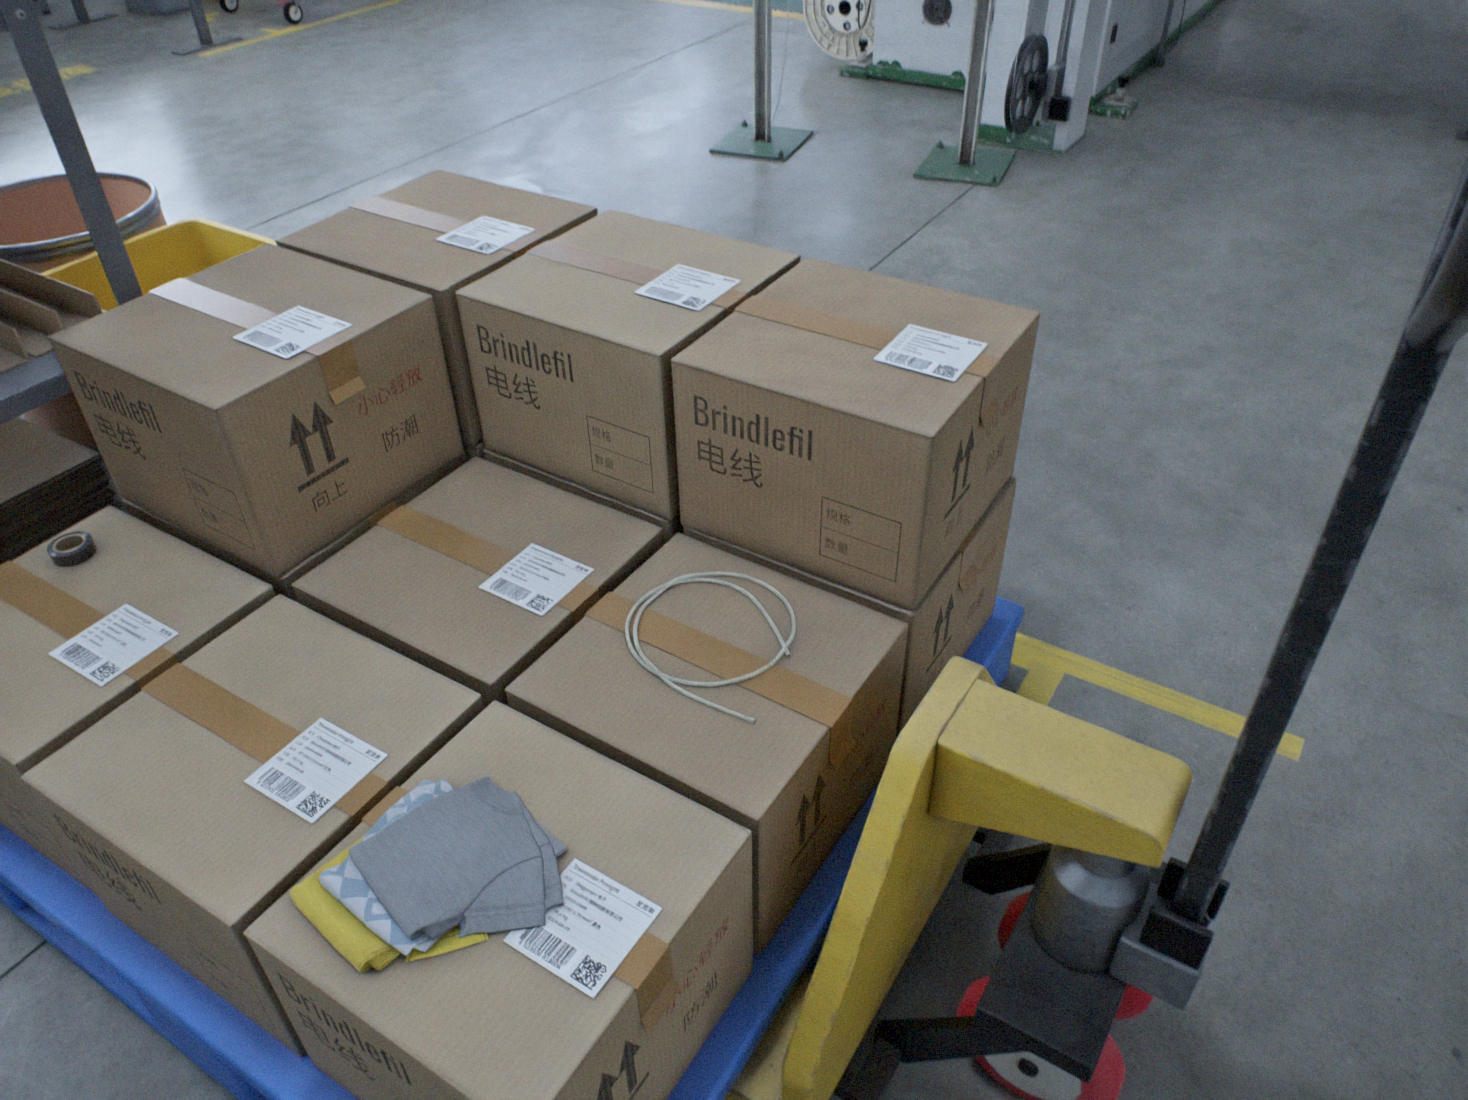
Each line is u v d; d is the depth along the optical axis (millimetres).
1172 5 4268
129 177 2275
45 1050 1291
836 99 4136
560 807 1069
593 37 4918
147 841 1046
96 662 1238
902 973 1349
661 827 1048
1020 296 2805
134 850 1039
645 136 3839
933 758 1040
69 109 1351
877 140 3764
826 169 3551
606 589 1344
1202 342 2597
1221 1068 1251
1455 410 2341
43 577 1361
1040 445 2263
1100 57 3844
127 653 1249
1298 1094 1226
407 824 1018
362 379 1357
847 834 1334
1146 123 3855
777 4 5331
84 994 1346
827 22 4515
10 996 1346
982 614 1579
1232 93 4112
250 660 1238
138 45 4949
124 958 1221
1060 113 3533
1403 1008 1303
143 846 1042
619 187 3457
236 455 1239
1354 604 1864
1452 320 512
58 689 1209
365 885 979
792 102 4116
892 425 1149
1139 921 1065
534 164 3636
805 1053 1052
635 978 926
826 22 4515
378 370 1375
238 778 1105
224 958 1059
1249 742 871
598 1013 904
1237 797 907
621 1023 916
